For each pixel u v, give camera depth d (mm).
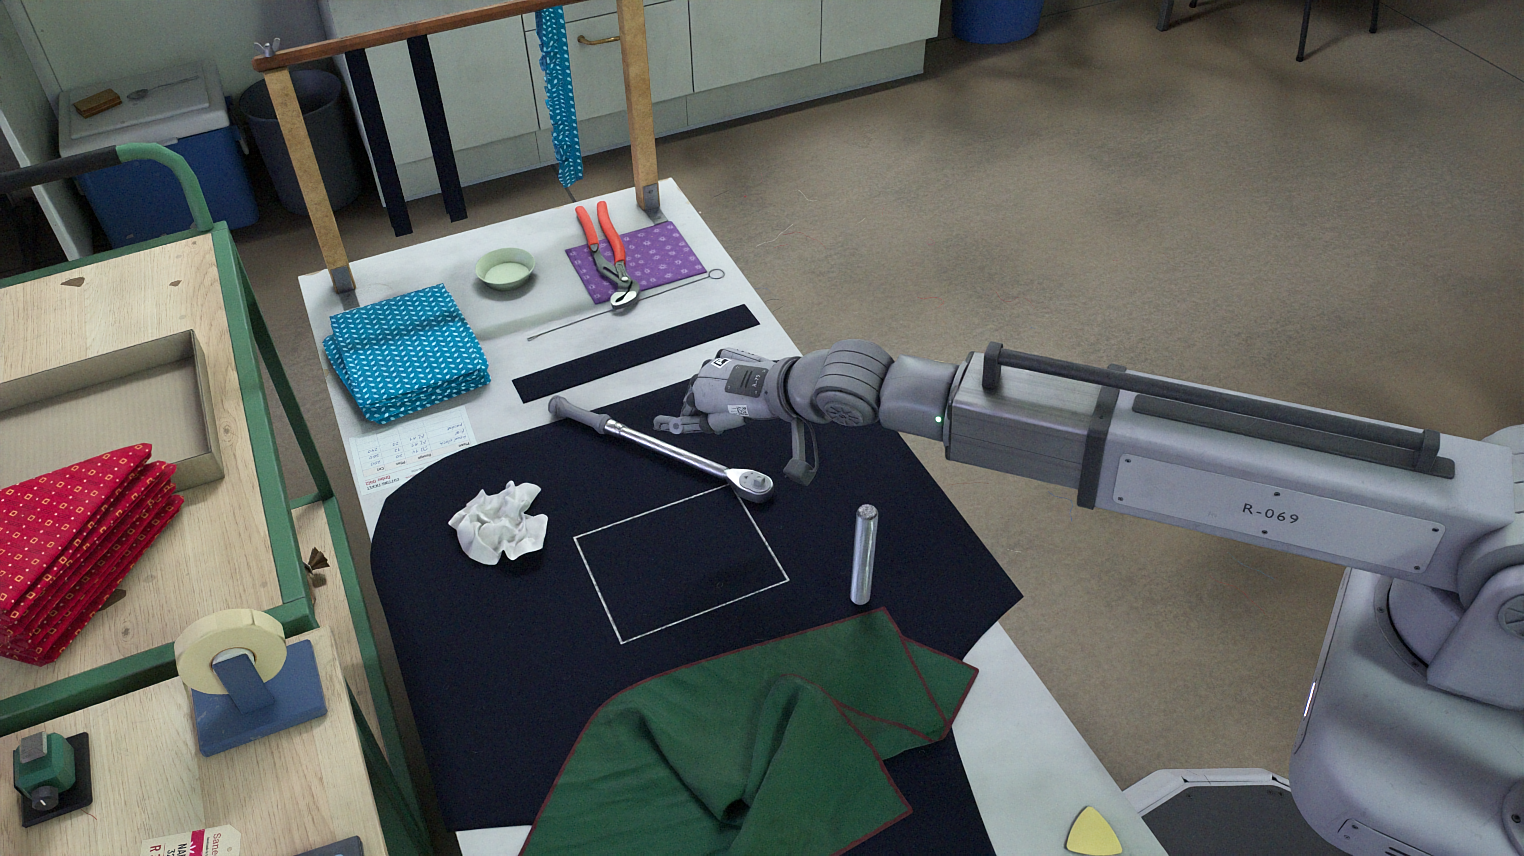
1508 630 862
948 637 1218
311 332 2757
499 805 1087
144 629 1209
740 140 3346
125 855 1009
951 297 2825
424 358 1492
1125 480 980
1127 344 2697
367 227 3061
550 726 1147
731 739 1131
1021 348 2690
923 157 3274
